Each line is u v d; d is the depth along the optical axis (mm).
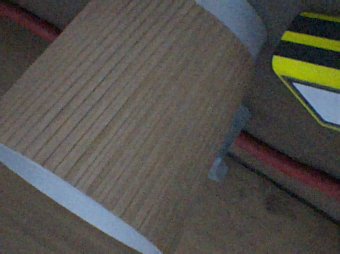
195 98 392
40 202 665
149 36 388
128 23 392
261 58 463
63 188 461
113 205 369
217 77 399
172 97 386
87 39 394
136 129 377
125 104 378
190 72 391
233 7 404
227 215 671
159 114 382
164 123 382
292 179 637
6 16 647
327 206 647
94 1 413
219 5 401
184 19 394
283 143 573
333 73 350
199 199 672
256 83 502
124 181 371
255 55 423
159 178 380
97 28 397
